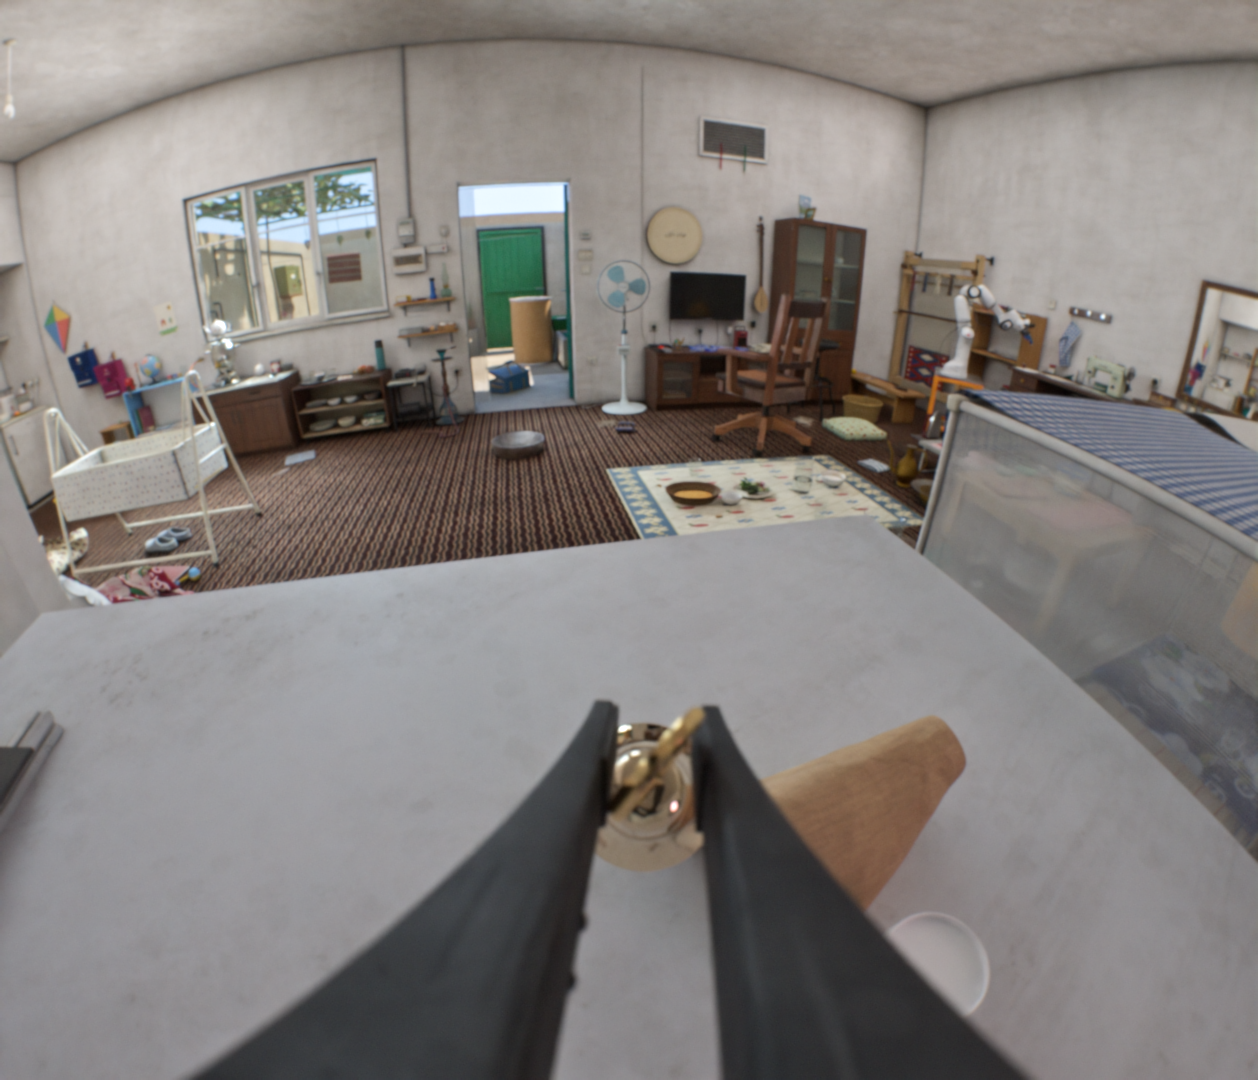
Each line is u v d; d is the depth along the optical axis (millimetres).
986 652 468
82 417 3382
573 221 3848
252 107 2685
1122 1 1200
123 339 3225
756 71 3414
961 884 266
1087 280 2804
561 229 7460
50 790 272
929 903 259
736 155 3795
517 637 503
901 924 192
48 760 297
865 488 2966
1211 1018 131
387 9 2207
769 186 3987
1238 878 201
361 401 3896
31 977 144
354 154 3145
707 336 4604
